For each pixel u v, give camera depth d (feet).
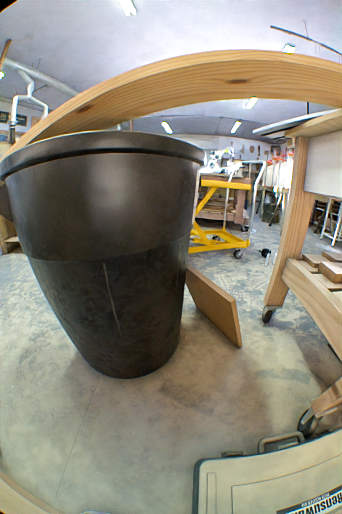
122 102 0.673
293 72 0.421
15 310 2.244
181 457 0.923
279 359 1.935
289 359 1.914
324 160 1.180
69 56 3.204
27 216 0.693
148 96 0.675
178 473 0.776
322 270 1.602
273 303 2.290
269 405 1.376
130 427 1.147
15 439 0.575
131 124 14.134
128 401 1.406
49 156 0.535
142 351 1.465
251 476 0.498
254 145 20.055
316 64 0.318
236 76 0.533
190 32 3.123
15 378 1.200
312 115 0.982
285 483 0.394
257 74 0.497
